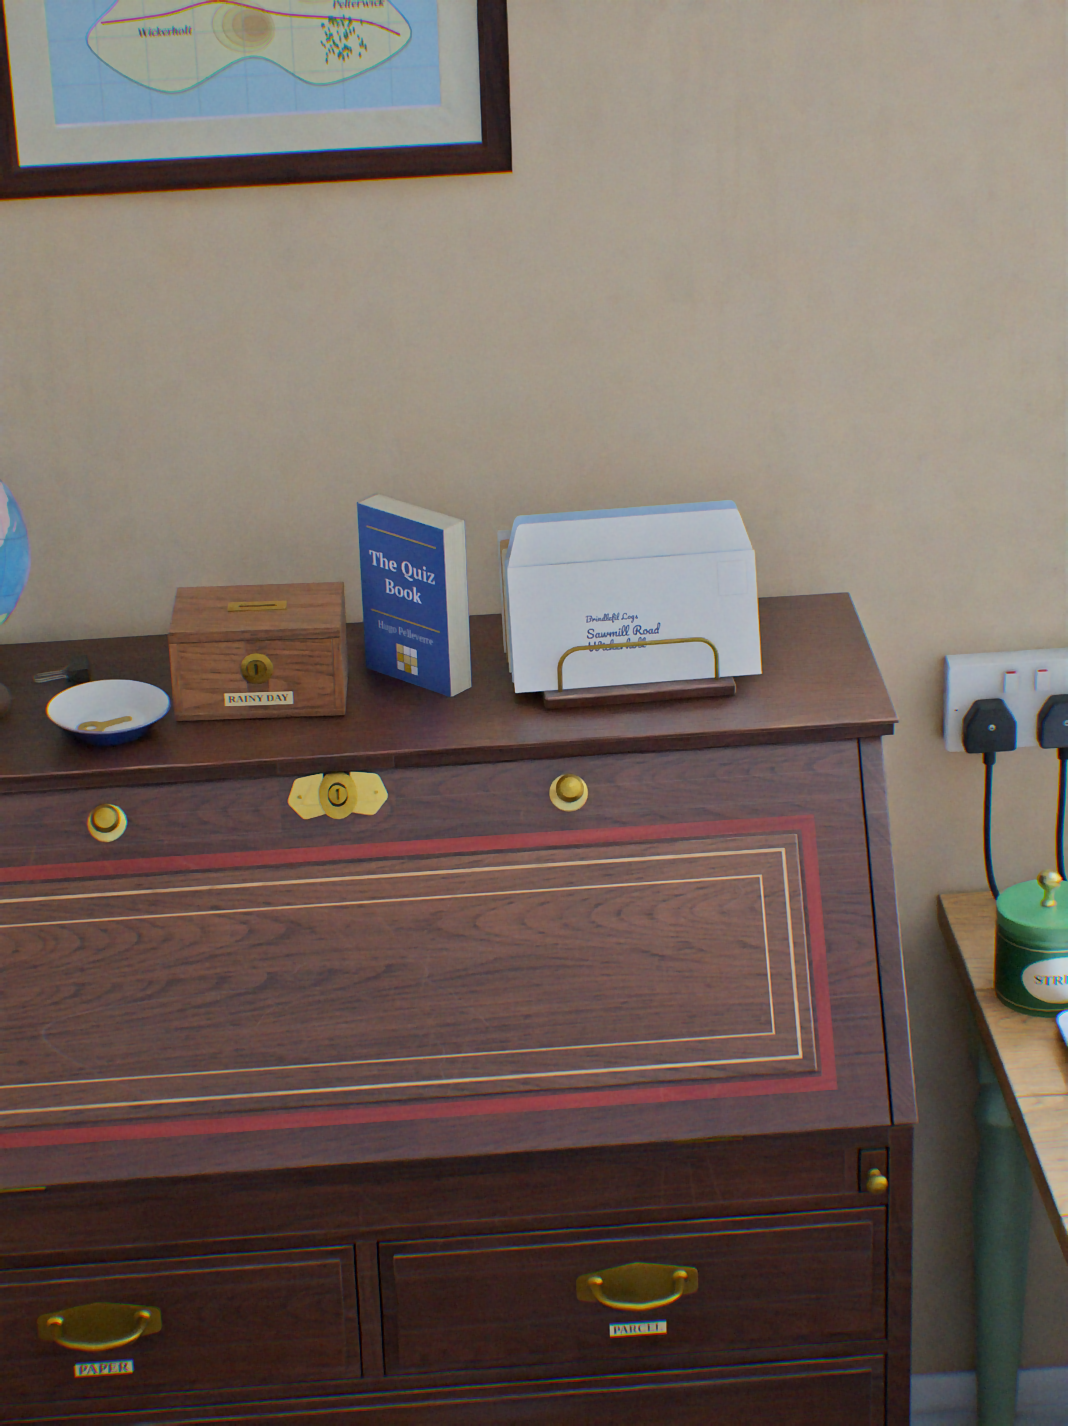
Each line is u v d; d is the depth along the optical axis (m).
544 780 3.311
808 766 3.326
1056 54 3.396
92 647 3.505
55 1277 3.291
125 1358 3.328
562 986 3.278
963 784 3.696
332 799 3.296
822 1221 3.334
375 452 3.500
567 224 3.424
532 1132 3.257
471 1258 3.315
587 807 3.309
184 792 3.293
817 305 3.476
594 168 3.404
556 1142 3.257
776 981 3.288
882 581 3.598
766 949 3.292
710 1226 3.326
